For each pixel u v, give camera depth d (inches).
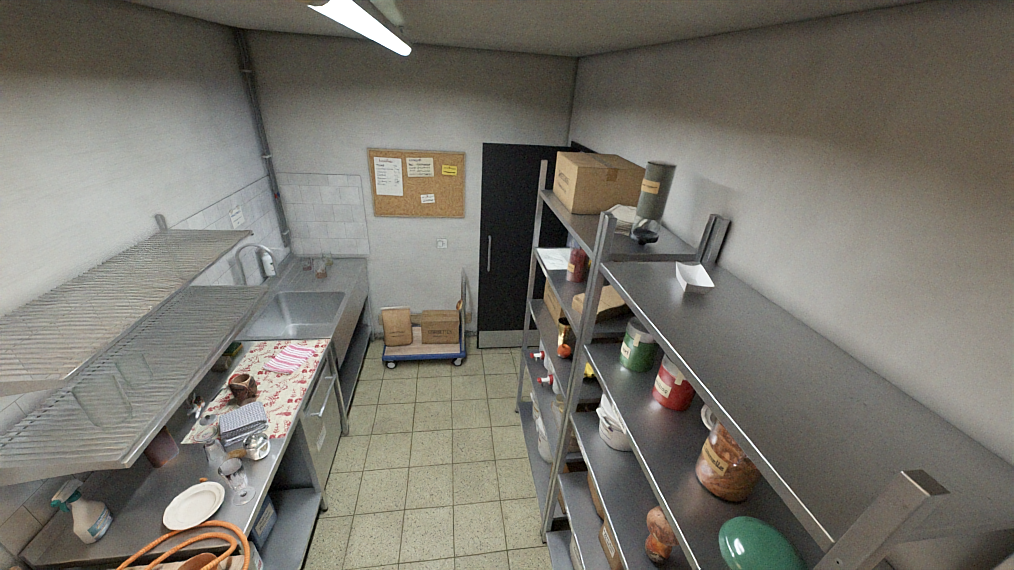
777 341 37.70
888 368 33.78
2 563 45.36
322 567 80.36
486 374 136.48
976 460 26.23
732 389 31.04
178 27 76.34
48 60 51.34
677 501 37.28
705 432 45.18
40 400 49.54
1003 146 26.62
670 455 41.98
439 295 145.26
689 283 44.28
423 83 109.89
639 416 46.74
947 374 29.77
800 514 22.69
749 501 37.77
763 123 46.81
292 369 80.33
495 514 92.54
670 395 47.22
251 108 104.40
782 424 28.02
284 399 74.11
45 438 47.19
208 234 70.31
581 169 67.20
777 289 45.11
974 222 28.14
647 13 43.21
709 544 33.89
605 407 58.96
